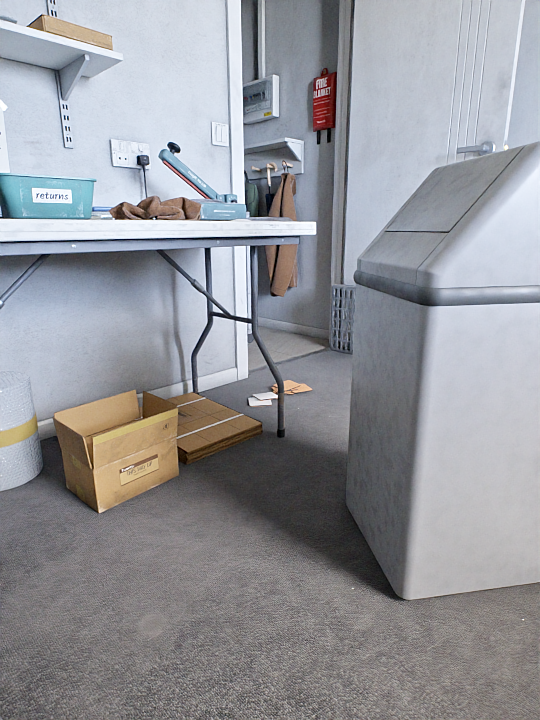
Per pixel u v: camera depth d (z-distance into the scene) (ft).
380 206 7.917
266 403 6.277
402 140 7.403
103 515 3.867
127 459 4.005
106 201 5.302
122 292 5.658
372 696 2.361
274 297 10.840
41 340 5.091
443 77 6.766
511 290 2.404
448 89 6.748
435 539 2.803
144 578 3.166
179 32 5.531
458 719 2.249
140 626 2.785
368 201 8.065
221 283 6.728
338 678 2.456
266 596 3.004
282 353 8.858
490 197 2.319
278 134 9.772
